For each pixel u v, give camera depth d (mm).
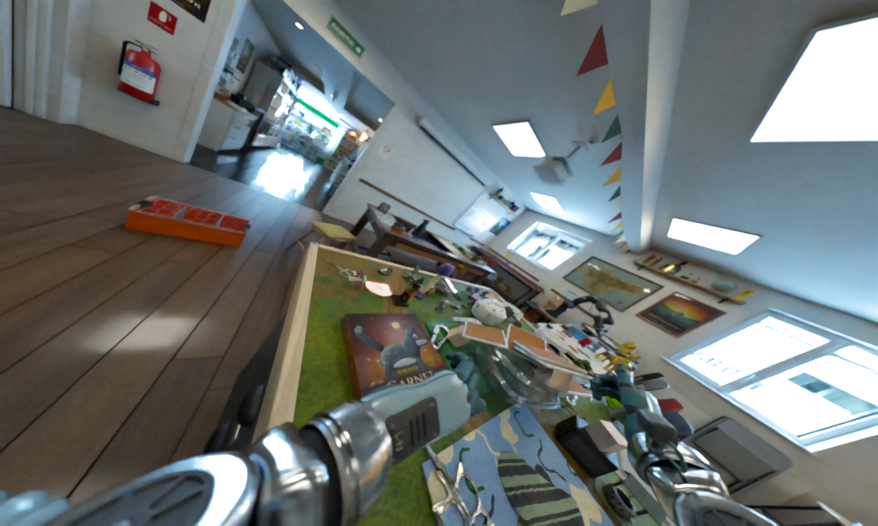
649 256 3012
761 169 1119
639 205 1838
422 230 2478
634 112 1059
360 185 2976
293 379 217
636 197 1749
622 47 833
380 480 98
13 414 490
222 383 740
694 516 139
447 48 1564
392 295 489
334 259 508
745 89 858
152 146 1949
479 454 256
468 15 1226
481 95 1866
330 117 8774
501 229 5080
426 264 2744
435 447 238
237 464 82
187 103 1855
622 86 973
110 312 751
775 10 649
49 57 1402
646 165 1373
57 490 442
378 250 1681
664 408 1475
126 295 824
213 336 858
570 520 233
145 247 1054
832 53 657
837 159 904
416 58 1888
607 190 2183
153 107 1799
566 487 279
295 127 8024
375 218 1856
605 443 320
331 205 3010
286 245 1764
